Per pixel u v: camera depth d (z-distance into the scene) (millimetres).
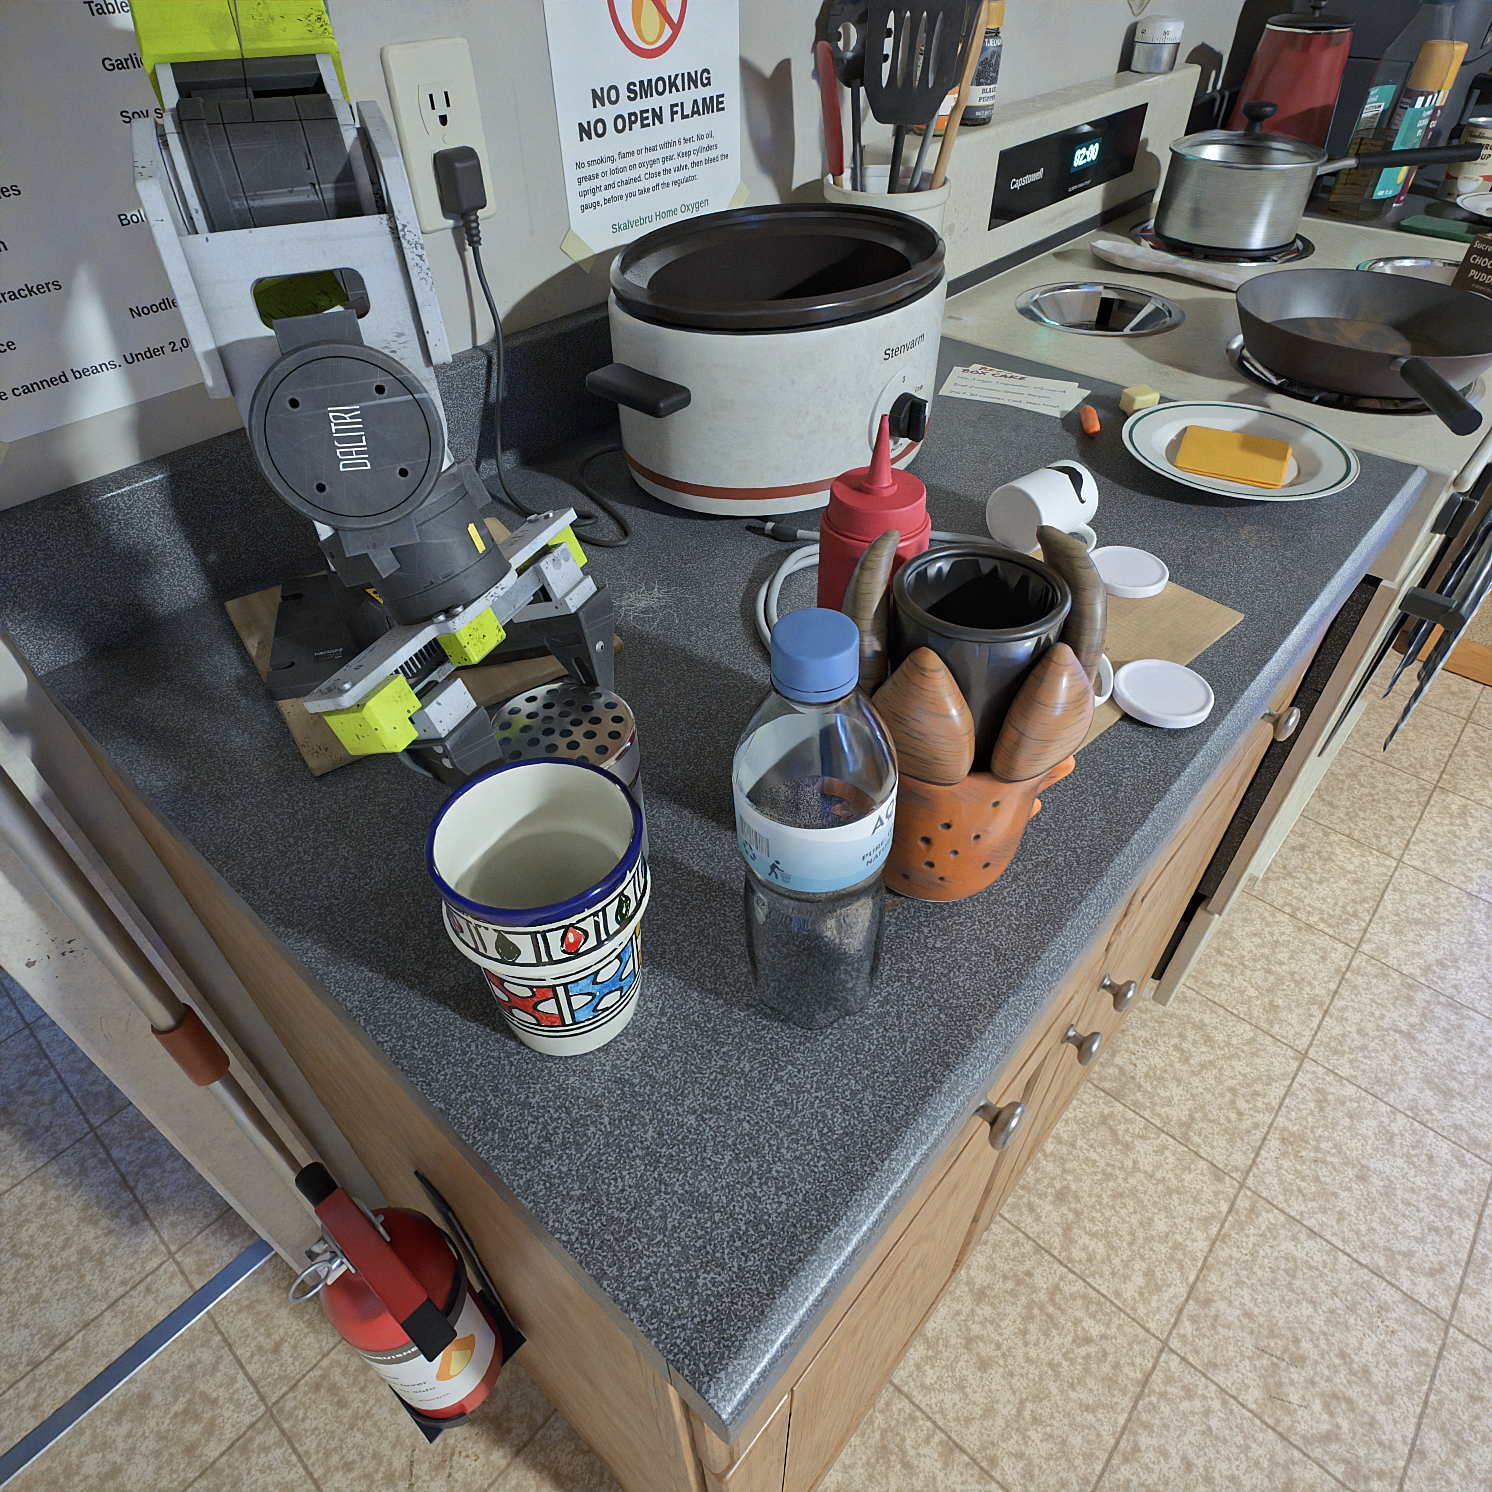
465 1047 421
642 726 578
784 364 656
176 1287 1181
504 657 608
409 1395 684
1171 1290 1168
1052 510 676
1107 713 576
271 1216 1060
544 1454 1052
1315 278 1036
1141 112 1299
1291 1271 1182
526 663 610
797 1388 512
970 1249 1044
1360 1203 1242
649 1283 350
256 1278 1187
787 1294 346
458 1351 671
